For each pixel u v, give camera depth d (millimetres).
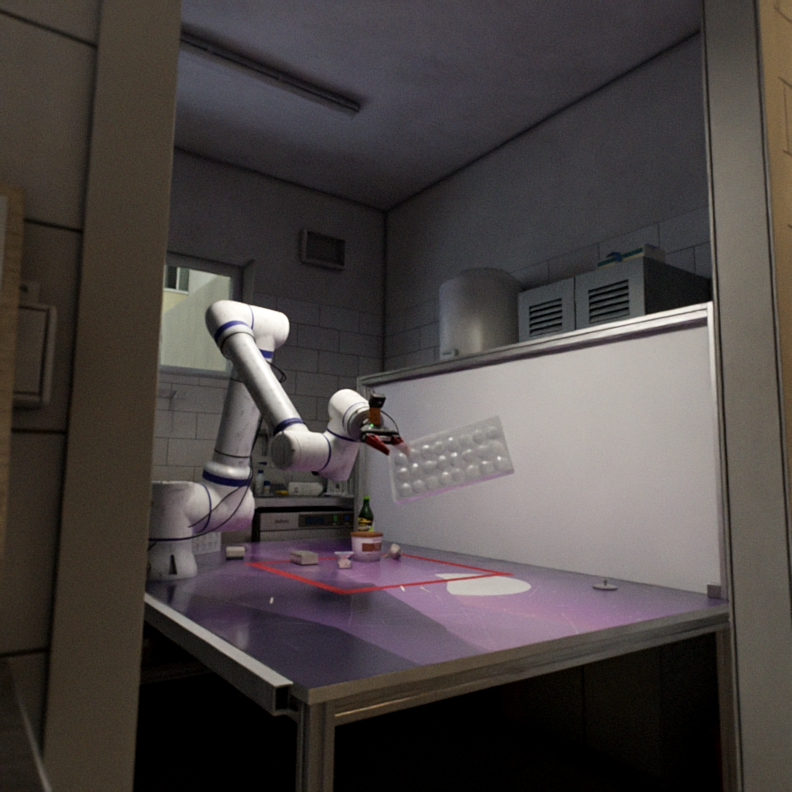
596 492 2089
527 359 2390
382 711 1018
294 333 3928
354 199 4246
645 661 2081
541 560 2252
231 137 3483
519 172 3388
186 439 3482
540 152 3274
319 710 954
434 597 1654
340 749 2367
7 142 450
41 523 440
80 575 444
